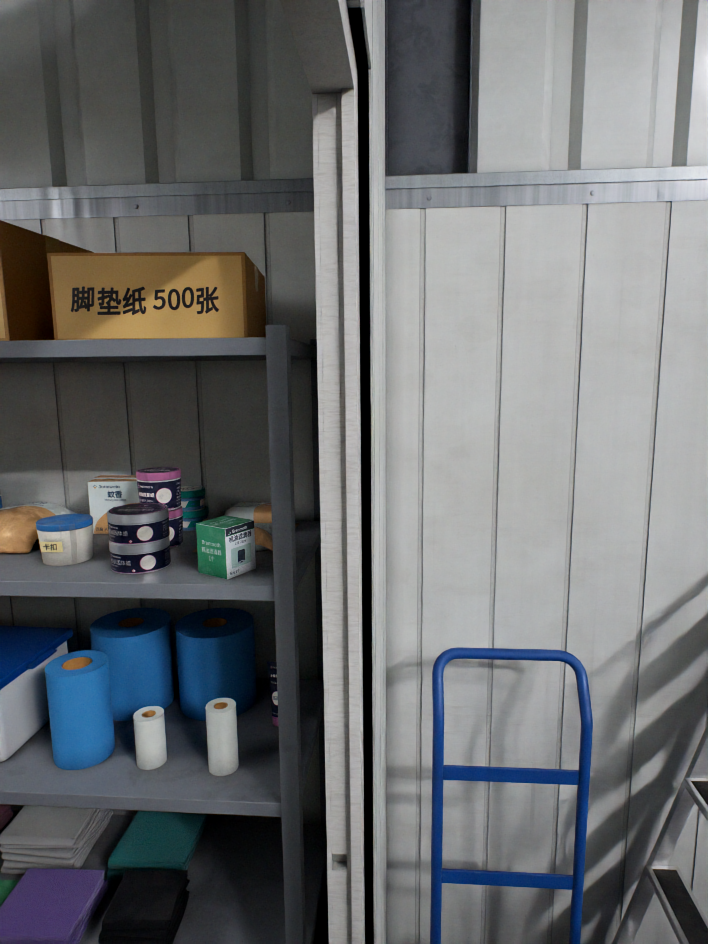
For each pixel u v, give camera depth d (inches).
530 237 57.81
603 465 60.79
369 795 42.37
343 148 33.34
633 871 67.82
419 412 61.42
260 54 60.84
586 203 56.93
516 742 66.32
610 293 58.11
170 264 44.60
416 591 64.35
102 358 46.52
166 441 63.66
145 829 65.20
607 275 57.87
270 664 56.57
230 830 67.69
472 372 60.24
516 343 59.49
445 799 68.06
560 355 59.37
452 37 57.14
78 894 57.11
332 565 37.78
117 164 62.51
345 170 33.52
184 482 64.25
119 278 44.65
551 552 62.61
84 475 64.93
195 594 44.50
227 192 59.00
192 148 61.72
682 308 57.86
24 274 46.91
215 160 61.75
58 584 45.17
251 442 63.02
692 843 66.75
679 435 59.79
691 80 57.55
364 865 43.30
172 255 44.51
